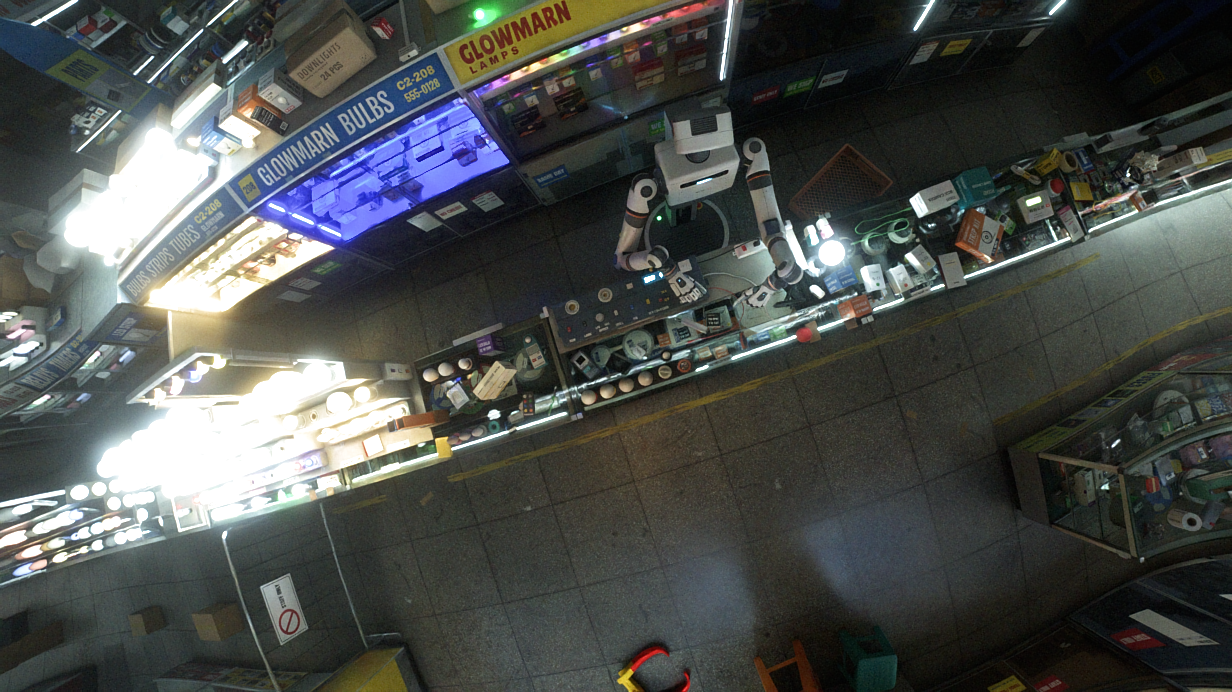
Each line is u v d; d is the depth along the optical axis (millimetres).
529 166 2209
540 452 2656
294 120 1516
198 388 2192
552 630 2551
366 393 1508
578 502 2592
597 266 2695
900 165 2430
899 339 2359
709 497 2468
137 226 1537
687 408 2531
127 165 1651
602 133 2134
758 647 2341
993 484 2188
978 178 1390
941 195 1435
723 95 2088
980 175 1389
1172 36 1839
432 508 2749
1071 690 1508
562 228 2756
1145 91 1996
